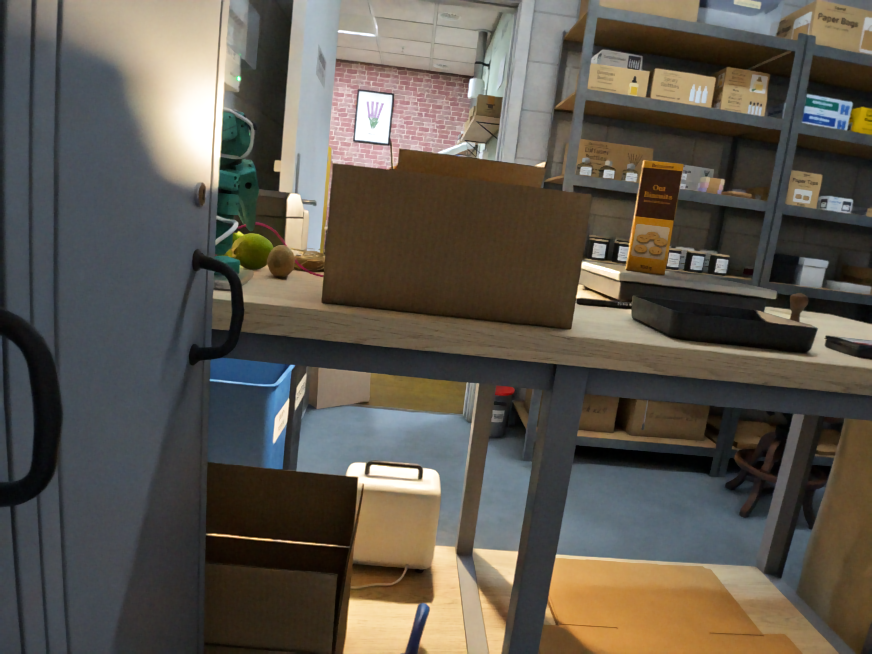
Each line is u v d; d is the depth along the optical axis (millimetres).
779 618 1261
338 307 654
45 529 323
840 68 2477
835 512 1366
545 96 2706
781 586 1390
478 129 4416
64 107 301
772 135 2606
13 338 240
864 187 2857
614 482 2442
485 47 5469
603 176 2410
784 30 2508
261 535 1020
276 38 2306
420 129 7330
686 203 2816
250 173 796
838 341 776
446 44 6032
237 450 1457
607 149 2542
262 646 764
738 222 2864
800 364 667
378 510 1246
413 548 1268
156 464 477
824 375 671
